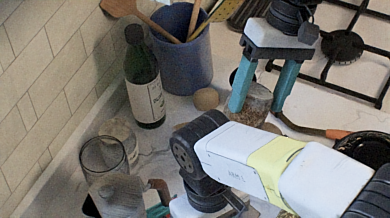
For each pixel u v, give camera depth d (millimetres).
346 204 858
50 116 1438
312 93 1616
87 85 1517
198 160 1098
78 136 1518
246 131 1047
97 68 1530
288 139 981
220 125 1117
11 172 1385
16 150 1377
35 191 1450
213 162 1059
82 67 1480
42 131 1430
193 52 1546
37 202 1457
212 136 1073
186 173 1149
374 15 1775
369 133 1446
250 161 975
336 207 861
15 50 1282
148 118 1560
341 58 1691
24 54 1307
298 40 1214
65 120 1488
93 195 1294
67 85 1454
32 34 1309
